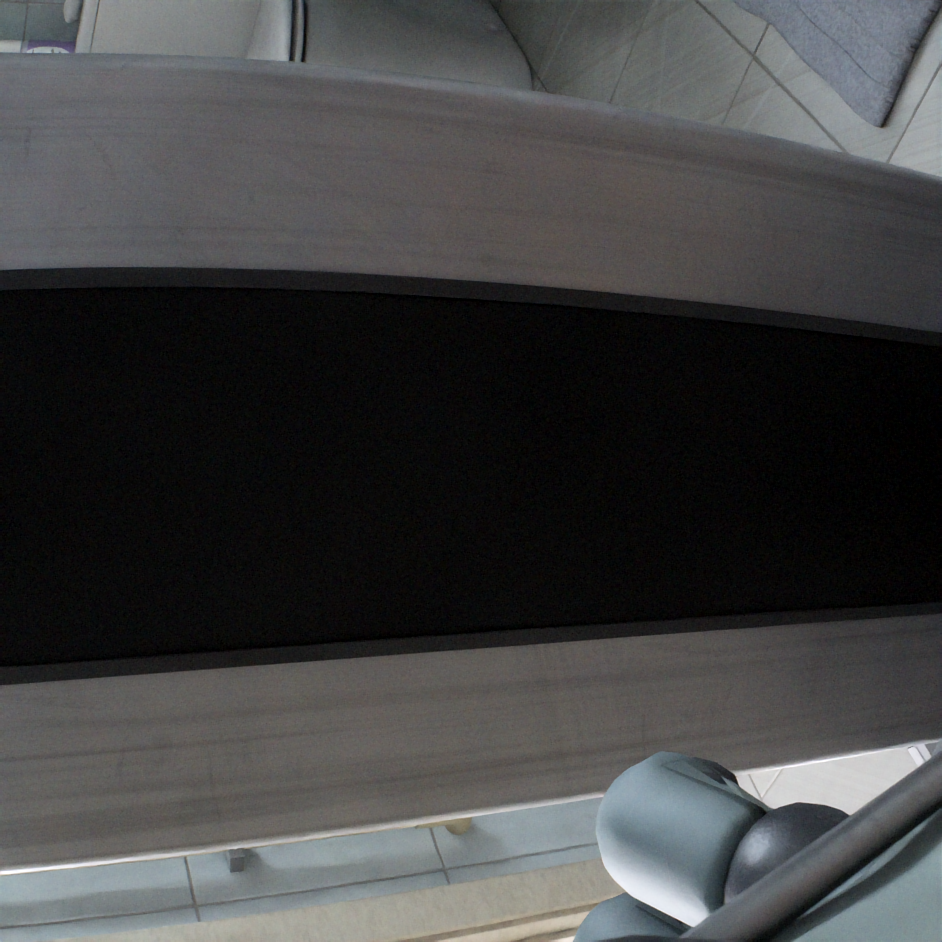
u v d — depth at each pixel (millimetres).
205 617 329
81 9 1490
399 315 340
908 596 516
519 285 361
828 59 1081
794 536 466
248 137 291
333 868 1208
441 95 324
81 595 300
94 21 1447
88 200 266
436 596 378
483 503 379
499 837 1344
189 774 339
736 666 469
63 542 292
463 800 408
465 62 1617
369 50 1461
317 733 365
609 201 372
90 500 295
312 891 1176
